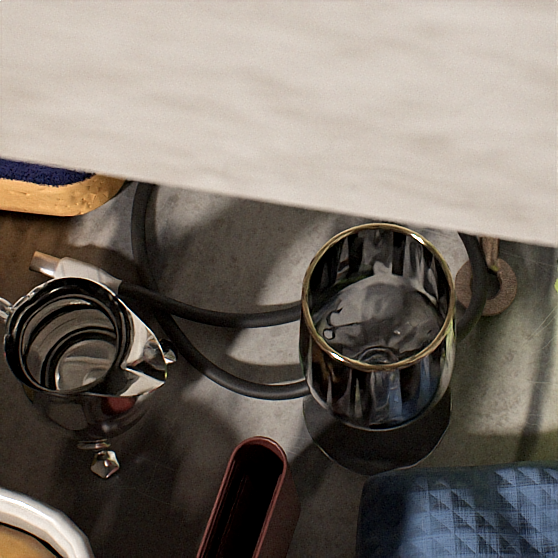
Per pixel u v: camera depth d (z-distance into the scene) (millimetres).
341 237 458
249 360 592
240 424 580
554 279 606
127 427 546
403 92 108
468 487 539
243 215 620
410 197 127
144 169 132
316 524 562
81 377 575
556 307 600
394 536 539
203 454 575
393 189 126
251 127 119
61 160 134
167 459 574
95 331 579
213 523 470
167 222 619
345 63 105
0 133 131
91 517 564
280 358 592
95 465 571
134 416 543
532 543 536
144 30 106
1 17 108
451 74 104
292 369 590
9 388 587
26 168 577
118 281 595
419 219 132
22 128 128
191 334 597
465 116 110
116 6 103
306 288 451
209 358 592
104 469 570
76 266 600
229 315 593
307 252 612
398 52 102
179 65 110
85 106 121
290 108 114
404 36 99
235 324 593
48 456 575
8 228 618
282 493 483
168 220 619
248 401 584
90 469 572
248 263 610
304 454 575
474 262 594
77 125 125
